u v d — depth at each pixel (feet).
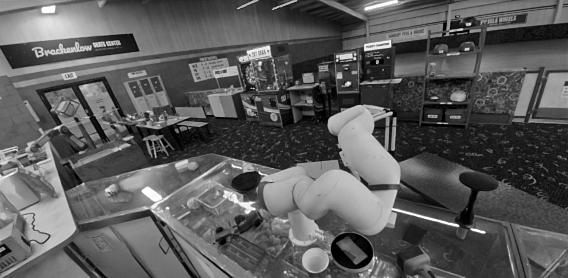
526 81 9.419
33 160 5.717
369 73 12.182
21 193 4.179
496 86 9.794
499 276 3.758
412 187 5.418
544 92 9.171
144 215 3.762
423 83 11.678
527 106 9.791
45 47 16.909
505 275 3.744
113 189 4.387
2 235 2.615
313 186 1.287
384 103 11.702
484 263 2.472
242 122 19.635
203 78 30.420
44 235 3.245
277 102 15.080
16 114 12.467
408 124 12.530
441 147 9.462
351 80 12.375
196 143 16.321
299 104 15.739
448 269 4.578
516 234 2.024
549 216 3.742
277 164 10.821
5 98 11.952
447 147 9.364
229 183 9.906
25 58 15.970
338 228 6.331
